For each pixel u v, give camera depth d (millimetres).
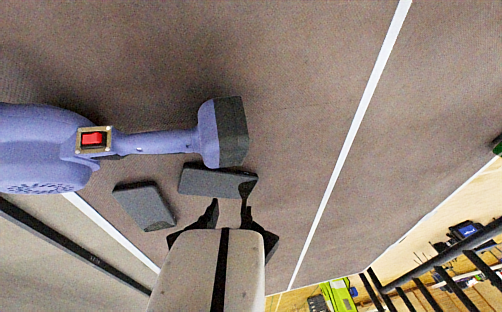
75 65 191
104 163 276
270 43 213
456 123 372
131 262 2144
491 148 442
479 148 453
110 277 2295
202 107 202
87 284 2300
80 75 198
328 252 764
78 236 1639
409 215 663
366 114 311
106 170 285
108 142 187
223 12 186
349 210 541
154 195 319
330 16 206
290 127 298
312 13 201
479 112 364
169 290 149
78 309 2799
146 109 235
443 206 2912
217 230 215
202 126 198
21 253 1642
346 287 1481
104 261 2011
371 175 439
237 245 191
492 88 328
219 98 200
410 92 298
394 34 232
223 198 388
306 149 339
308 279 1009
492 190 2864
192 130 212
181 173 301
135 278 2457
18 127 160
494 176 2529
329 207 505
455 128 383
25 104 171
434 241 4315
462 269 9345
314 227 571
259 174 359
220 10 185
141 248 457
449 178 529
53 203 1334
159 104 234
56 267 1905
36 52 179
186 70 214
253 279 159
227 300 141
